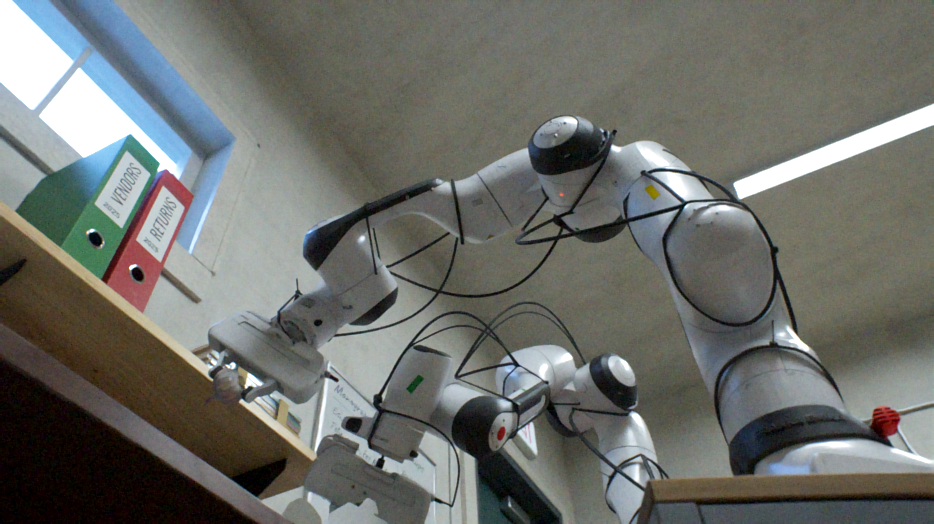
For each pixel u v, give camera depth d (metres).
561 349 1.429
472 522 2.439
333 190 2.489
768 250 0.737
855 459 0.565
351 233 1.104
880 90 2.615
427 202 1.099
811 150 2.763
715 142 2.745
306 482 1.061
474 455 1.116
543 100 2.600
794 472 0.576
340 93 2.560
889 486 0.421
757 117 2.676
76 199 1.137
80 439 0.567
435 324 2.882
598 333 3.472
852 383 3.382
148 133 1.986
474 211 1.087
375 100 2.582
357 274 1.102
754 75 2.559
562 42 2.452
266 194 2.063
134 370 1.166
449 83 2.544
